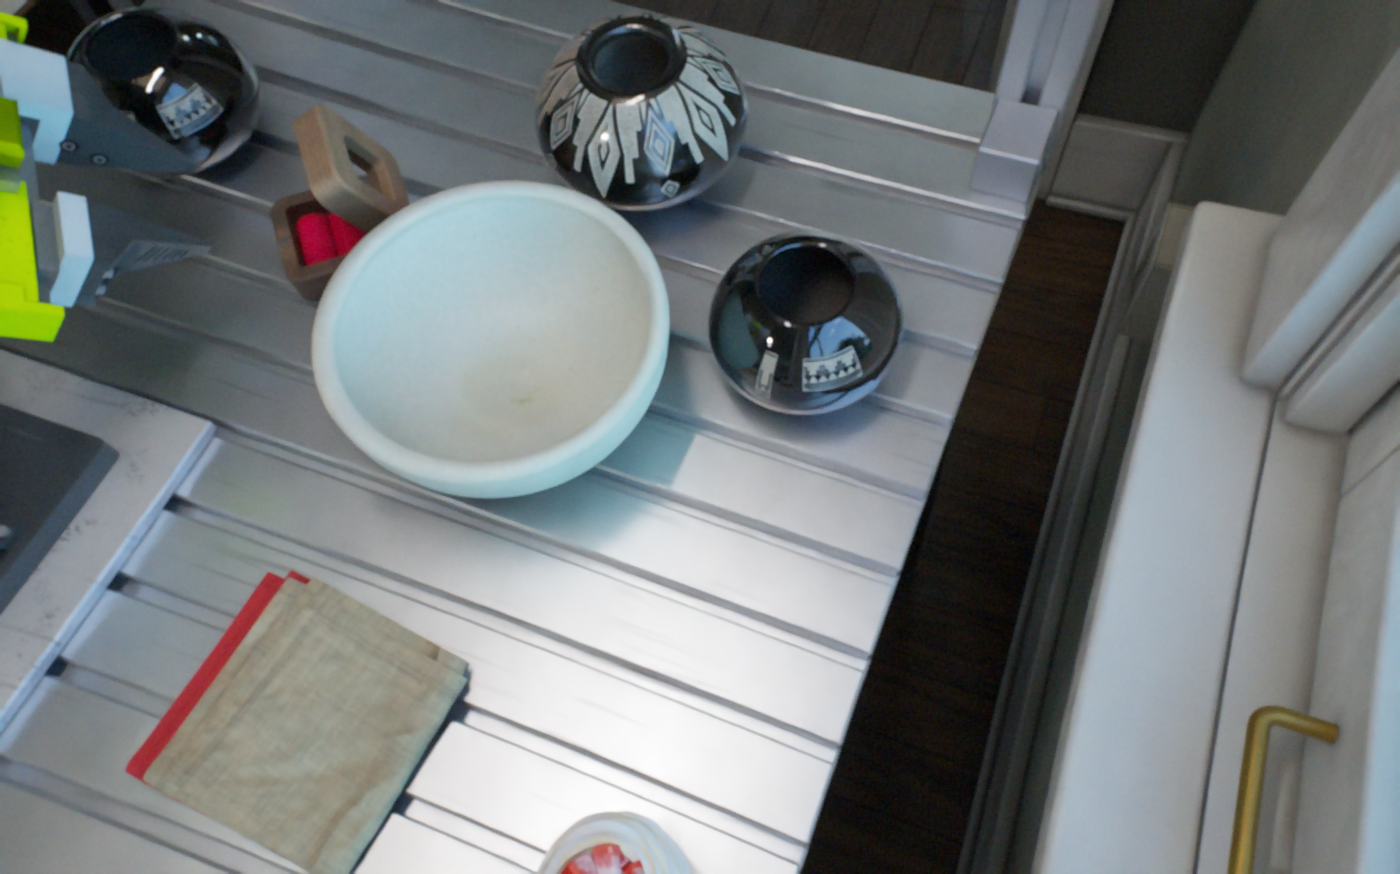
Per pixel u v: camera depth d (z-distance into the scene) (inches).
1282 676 22.56
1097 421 52.19
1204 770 21.91
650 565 23.55
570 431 24.08
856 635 22.59
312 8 31.34
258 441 26.07
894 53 71.20
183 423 25.42
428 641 22.79
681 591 23.75
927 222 26.93
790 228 27.31
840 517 23.74
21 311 21.33
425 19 30.94
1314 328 23.12
